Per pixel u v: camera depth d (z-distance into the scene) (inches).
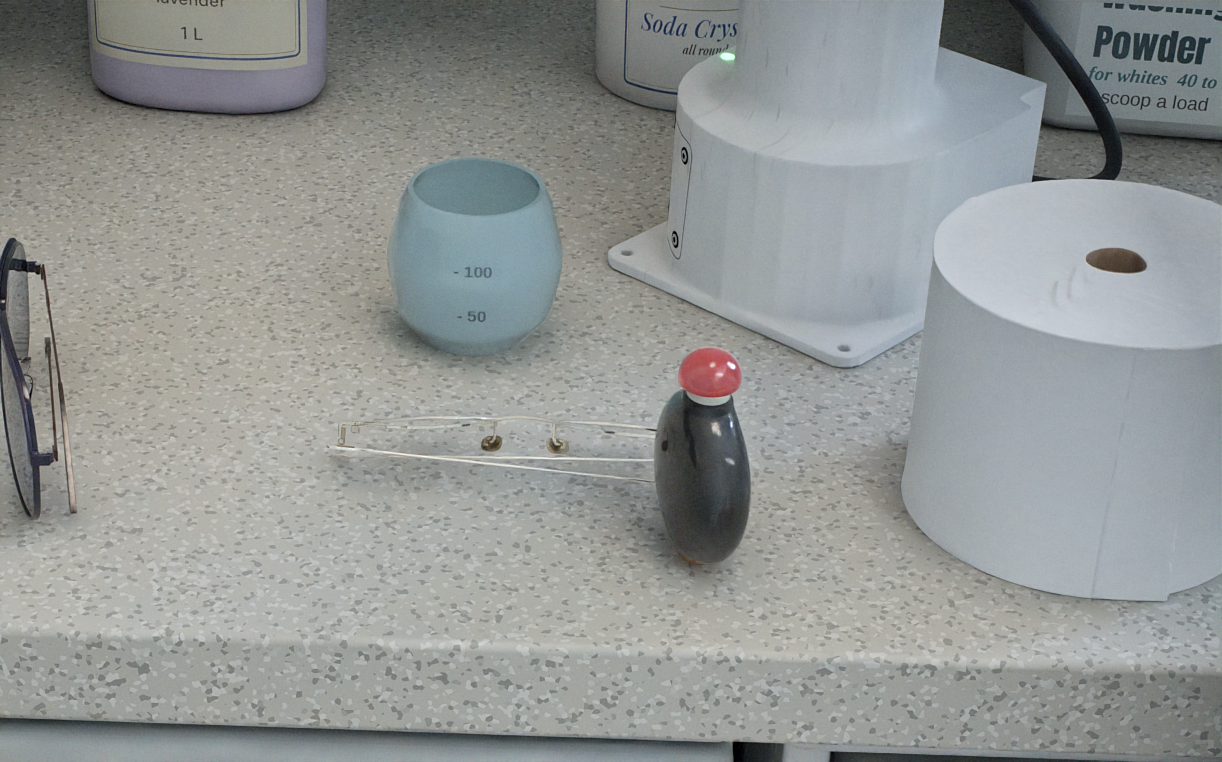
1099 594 36.27
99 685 35.96
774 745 40.03
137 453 39.22
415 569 36.77
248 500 38.19
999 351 35.10
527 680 35.60
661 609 36.03
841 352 41.47
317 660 35.57
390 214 45.75
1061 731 35.67
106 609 35.91
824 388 40.98
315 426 39.91
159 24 48.08
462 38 52.09
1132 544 35.82
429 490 38.46
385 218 45.62
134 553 37.04
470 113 49.20
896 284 41.92
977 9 53.54
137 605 36.00
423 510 38.02
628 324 42.60
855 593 36.39
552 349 41.91
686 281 43.24
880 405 40.57
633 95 49.50
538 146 48.05
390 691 35.80
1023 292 35.37
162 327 42.38
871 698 35.51
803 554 37.17
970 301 35.19
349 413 40.23
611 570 36.80
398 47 51.70
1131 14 47.19
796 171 40.78
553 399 40.63
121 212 45.72
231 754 38.88
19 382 36.39
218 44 48.11
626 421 40.11
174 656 35.64
